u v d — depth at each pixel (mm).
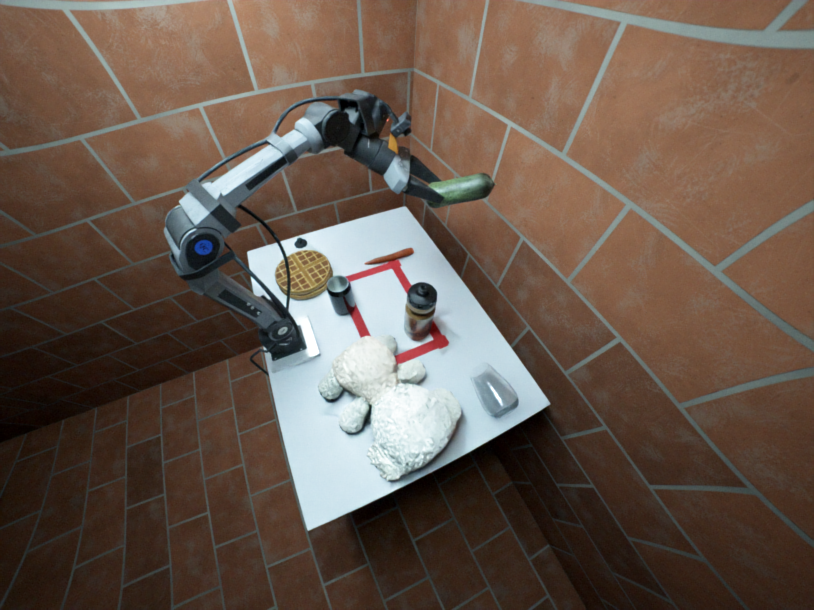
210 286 414
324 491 533
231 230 369
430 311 635
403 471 484
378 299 817
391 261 905
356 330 756
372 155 473
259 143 379
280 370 679
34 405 1114
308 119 392
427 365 700
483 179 504
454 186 525
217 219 344
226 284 438
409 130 454
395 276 868
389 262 902
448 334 752
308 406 634
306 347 701
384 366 560
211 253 367
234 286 457
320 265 843
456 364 702
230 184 352
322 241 956
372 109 434
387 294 828
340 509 514
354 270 881
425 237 974
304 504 517
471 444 591
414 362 646
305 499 522
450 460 572
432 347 729
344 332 751
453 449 585
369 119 434
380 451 498
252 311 516
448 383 673
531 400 648
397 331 756
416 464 473
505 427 612
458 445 590
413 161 535
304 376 677
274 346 625
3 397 1000
